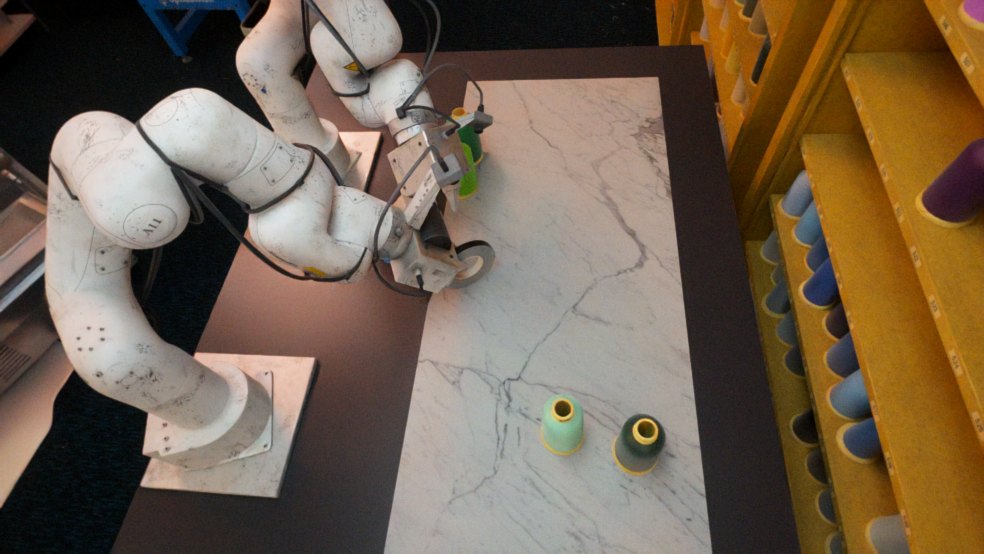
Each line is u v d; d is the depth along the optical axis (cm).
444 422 76.6
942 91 73.3
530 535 67.8
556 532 67.7
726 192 94.4
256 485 73.2
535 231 93.5
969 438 64.4
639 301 84.3
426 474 73.0
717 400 74.9
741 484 68.8
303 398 79.5
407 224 71.6
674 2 226.2
